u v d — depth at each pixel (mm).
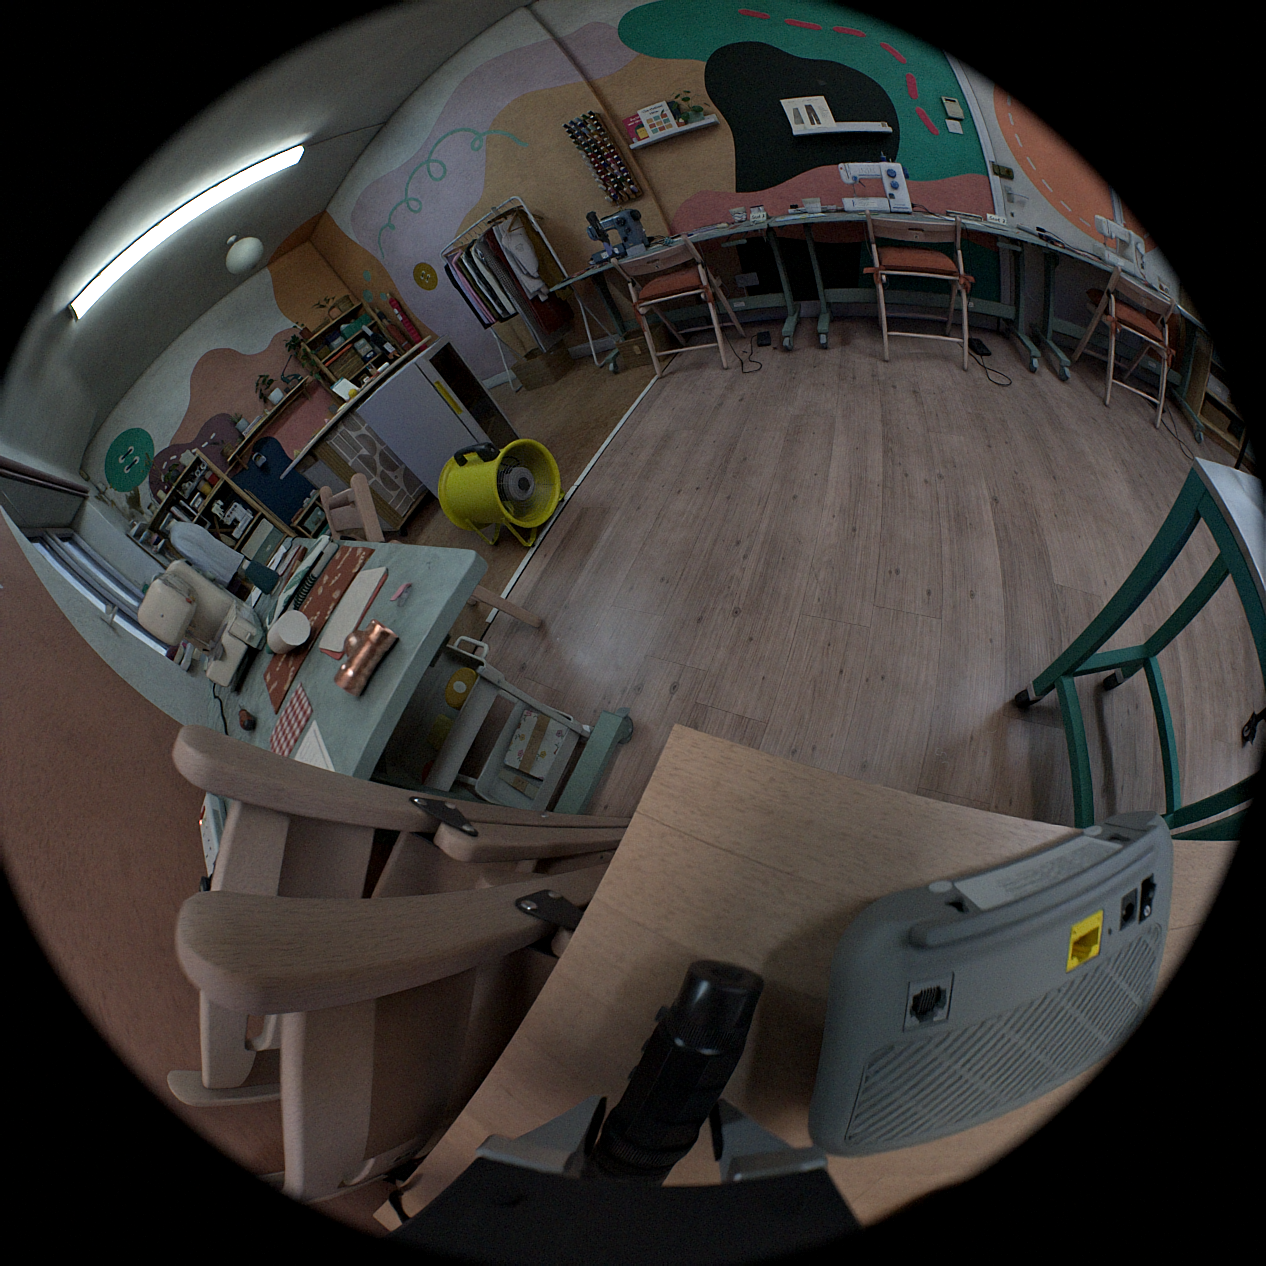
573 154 1244
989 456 878
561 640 1256
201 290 1147
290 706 383
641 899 127
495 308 2274
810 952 92
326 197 1419
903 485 993
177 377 1555
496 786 970
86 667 346
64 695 221
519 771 967
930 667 727
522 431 2414
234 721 496
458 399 1541
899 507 964
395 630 339
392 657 318
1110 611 265
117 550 1175
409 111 781
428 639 314
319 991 56
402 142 1070
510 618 1422
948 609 763
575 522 1564
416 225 1905
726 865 122
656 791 149
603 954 119
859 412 1234
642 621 1158
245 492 2594
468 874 332
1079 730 345
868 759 704
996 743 566
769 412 1446
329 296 2535
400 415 1511
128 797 276
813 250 1255
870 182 842
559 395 2531
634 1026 97
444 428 1619
